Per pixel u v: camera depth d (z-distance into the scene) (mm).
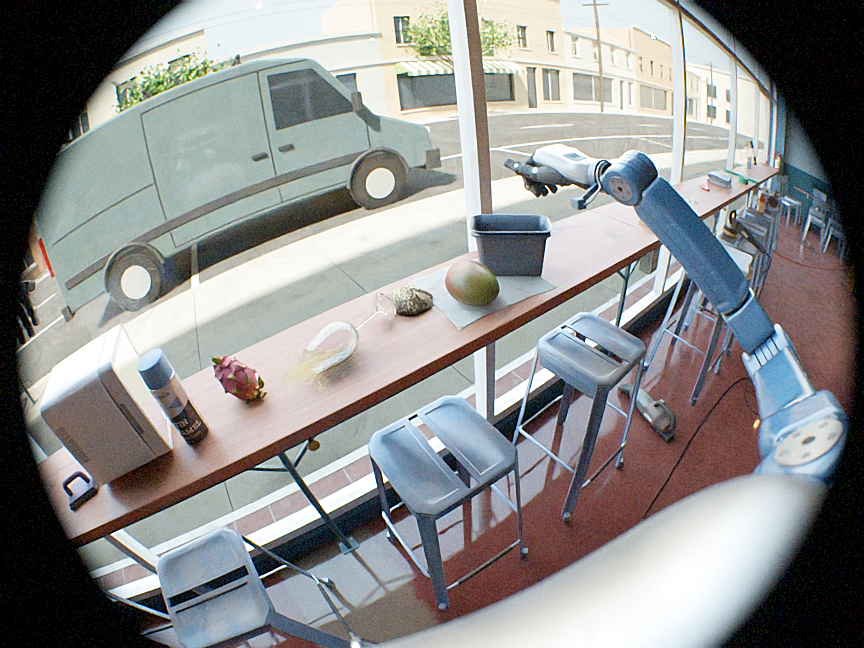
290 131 3779
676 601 65
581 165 622
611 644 62
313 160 4142
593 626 71
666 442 1687
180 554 693
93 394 442
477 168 1054
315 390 730
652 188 519
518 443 1841
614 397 1994
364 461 1672
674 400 1899
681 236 513
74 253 2688
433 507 828
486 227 1025
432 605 1220
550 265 1046
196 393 745
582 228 1253
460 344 803
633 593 77
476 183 1091
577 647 65
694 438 1663
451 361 802
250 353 847
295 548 1369
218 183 3578
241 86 3123
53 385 417
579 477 1315
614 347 1209
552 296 918
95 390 443
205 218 3678
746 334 490
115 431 493
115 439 497
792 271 2978
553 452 1768
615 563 100
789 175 4381
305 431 660
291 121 3714
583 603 84
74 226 2560
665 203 513
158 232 3356
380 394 728
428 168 5098
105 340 515
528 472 1697
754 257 1731
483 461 924
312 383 747
